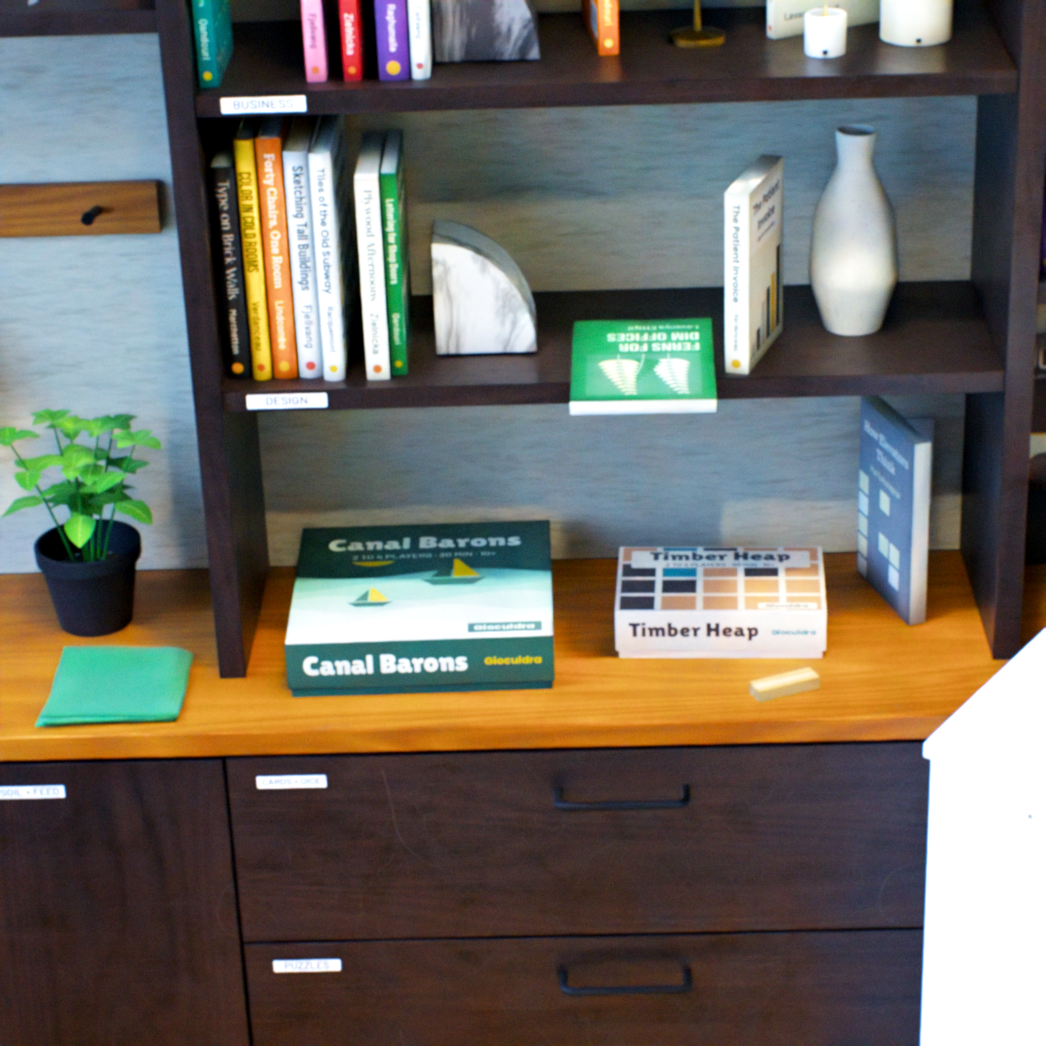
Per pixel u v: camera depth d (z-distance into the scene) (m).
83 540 3.080
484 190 3.104
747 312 2.881
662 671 3.048
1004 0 2.835
